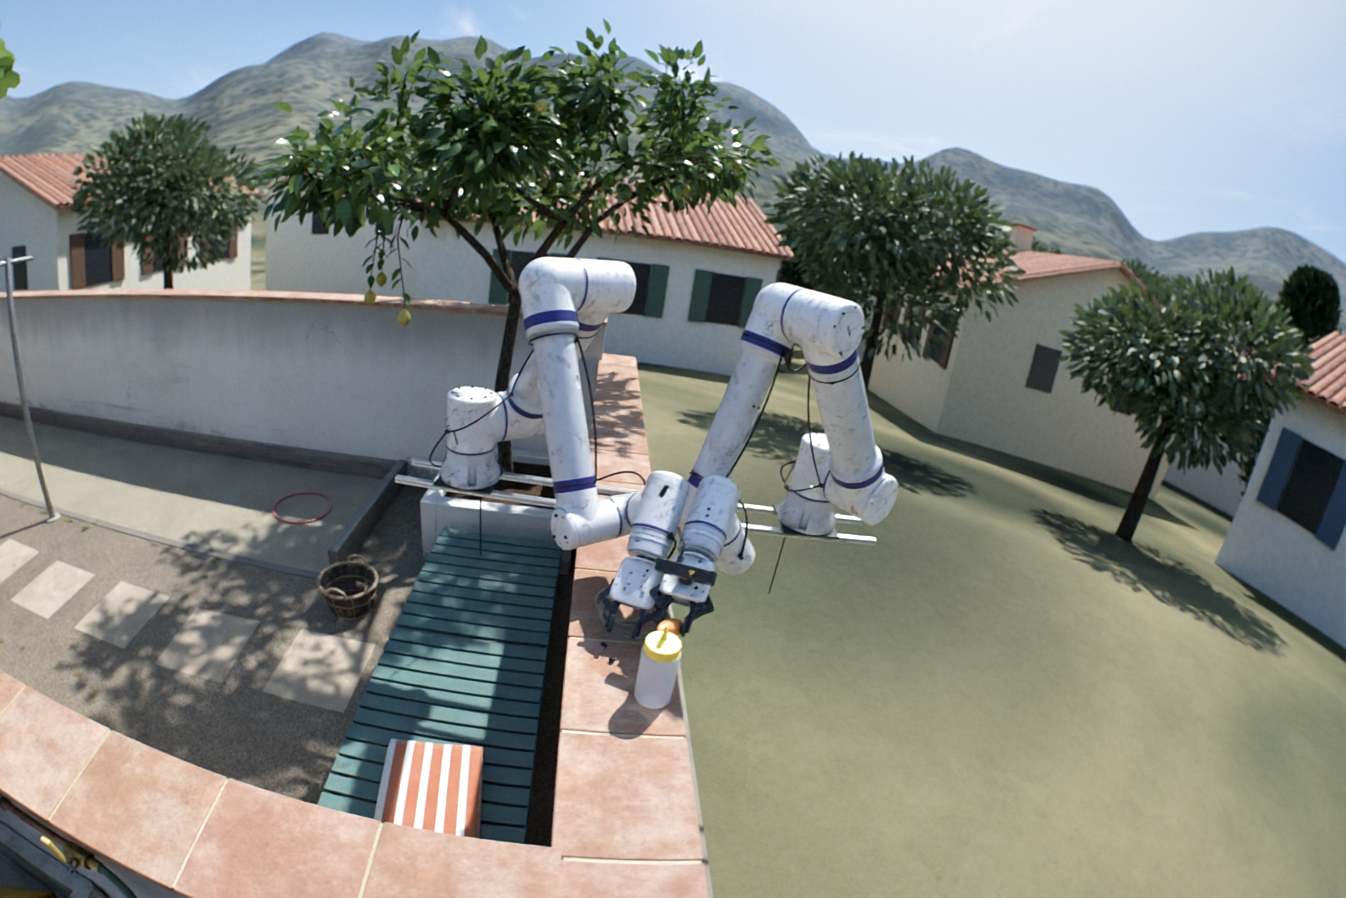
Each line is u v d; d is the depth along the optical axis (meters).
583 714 1.016
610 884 0.683
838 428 1.421
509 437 1.790
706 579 1.121
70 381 3.284
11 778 0.437
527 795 1.474
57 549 2.125
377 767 1.438
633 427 2.537
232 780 0.671
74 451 3.106
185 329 3.272
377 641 2.339
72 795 0.489
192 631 2.026
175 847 0.515
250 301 3.261
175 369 3.371
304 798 1.495
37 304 2.990
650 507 1.264
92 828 0.462
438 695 1.782
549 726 2.094
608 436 2.395
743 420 1.396
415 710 1.694
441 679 1.856
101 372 3.298
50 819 0.428
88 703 1.425
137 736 1.418
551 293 1.265
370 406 3.605
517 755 1.612
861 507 1.570
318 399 3.558
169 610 2.089
